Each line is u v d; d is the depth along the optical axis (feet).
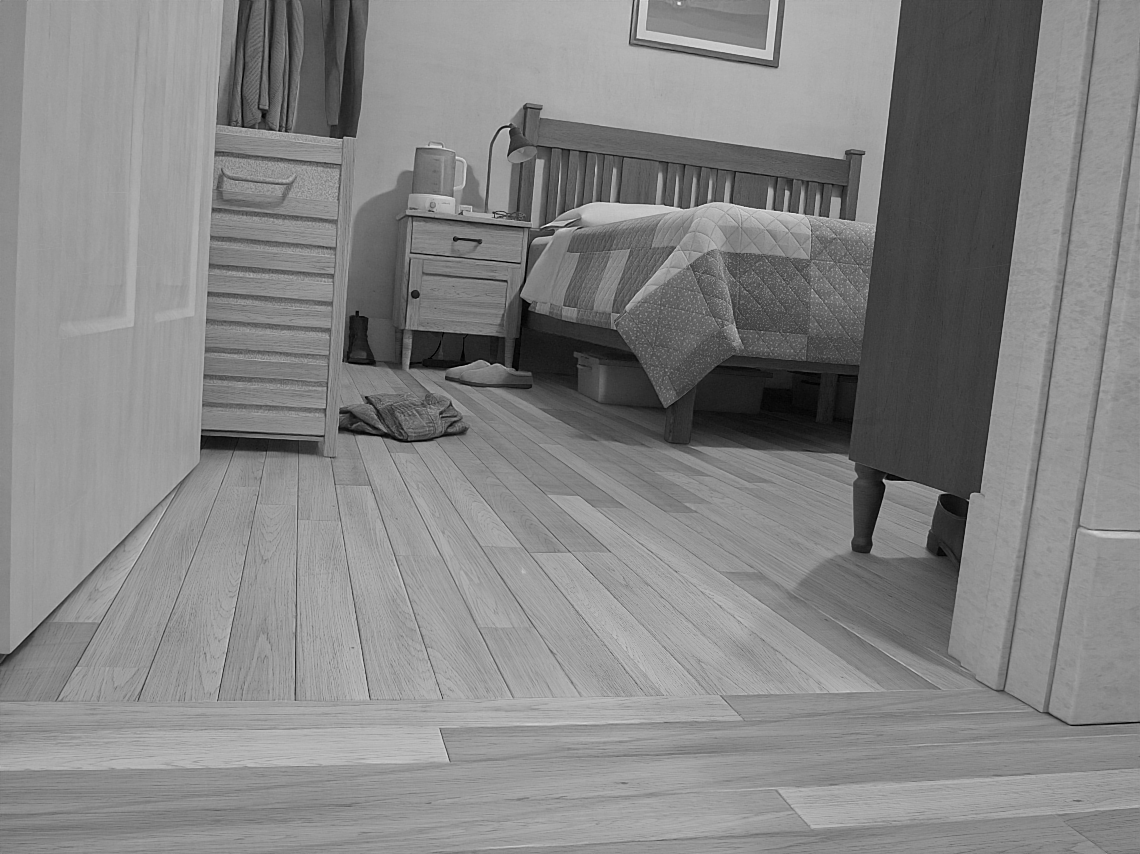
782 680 3.040
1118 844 2.175
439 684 2.778
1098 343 2.804
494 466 6.406
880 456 4.618
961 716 2.862
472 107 14.387
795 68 15.496
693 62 15.088
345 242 6.045
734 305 8.221
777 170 15.438
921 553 4.955
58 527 2.959
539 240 14.056
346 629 3.150
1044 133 3.051
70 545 3.095
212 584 3.475
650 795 2.242
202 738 2.316
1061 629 2.900
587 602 3.664
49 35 2.575
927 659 3.344
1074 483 2.864
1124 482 2.823
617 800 2.206
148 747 2.245
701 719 2.691
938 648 3.472
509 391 11.543
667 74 15.016
